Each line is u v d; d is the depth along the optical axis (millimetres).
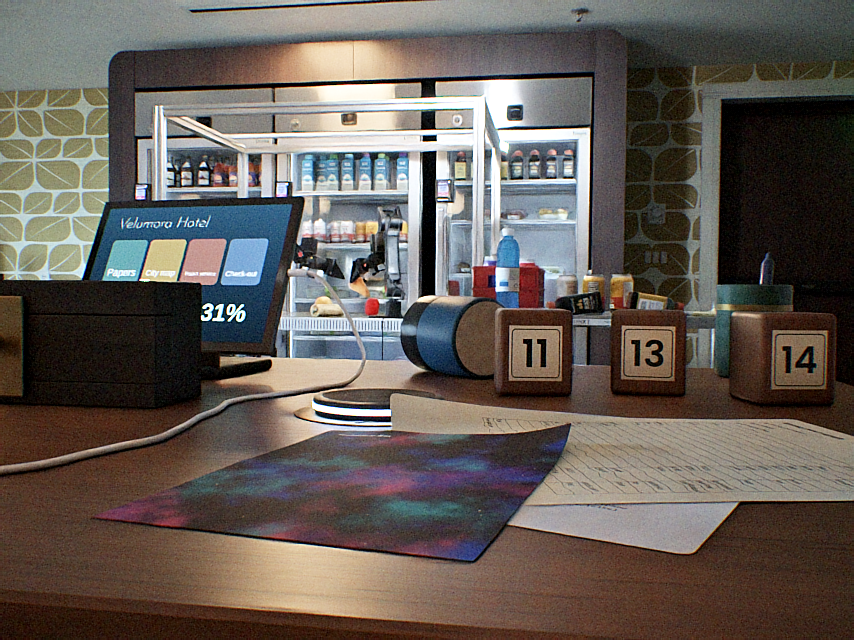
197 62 4327
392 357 4954
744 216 5071
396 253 3226
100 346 599
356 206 4966
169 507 323
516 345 683
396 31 4186
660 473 390
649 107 4822
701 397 689
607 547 280
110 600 229
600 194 3989
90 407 598
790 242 5030
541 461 410
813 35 4188
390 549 273
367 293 3640
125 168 4410
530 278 2338
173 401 620
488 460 412
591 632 209
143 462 410
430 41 4113
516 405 630
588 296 2252
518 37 4039
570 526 302
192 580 244
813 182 4998
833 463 420
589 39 3981
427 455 423
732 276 5093
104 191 5430
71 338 603
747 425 537
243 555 268
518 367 683
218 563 260
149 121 4376
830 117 4971
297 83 4258
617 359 703
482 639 210
